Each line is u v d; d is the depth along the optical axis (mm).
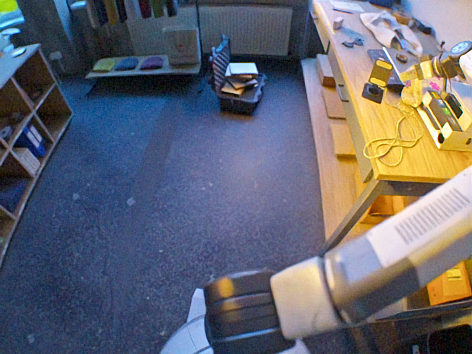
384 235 316
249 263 1441
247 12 2167
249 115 2128
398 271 274
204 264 1434
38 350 1068
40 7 1874
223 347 330
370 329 1204
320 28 1462
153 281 1367
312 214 1618
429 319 1199
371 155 749
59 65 2467
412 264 270
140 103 2234
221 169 1814
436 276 287
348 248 338
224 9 2148
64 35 2168
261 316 342
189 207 1643
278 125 2064
